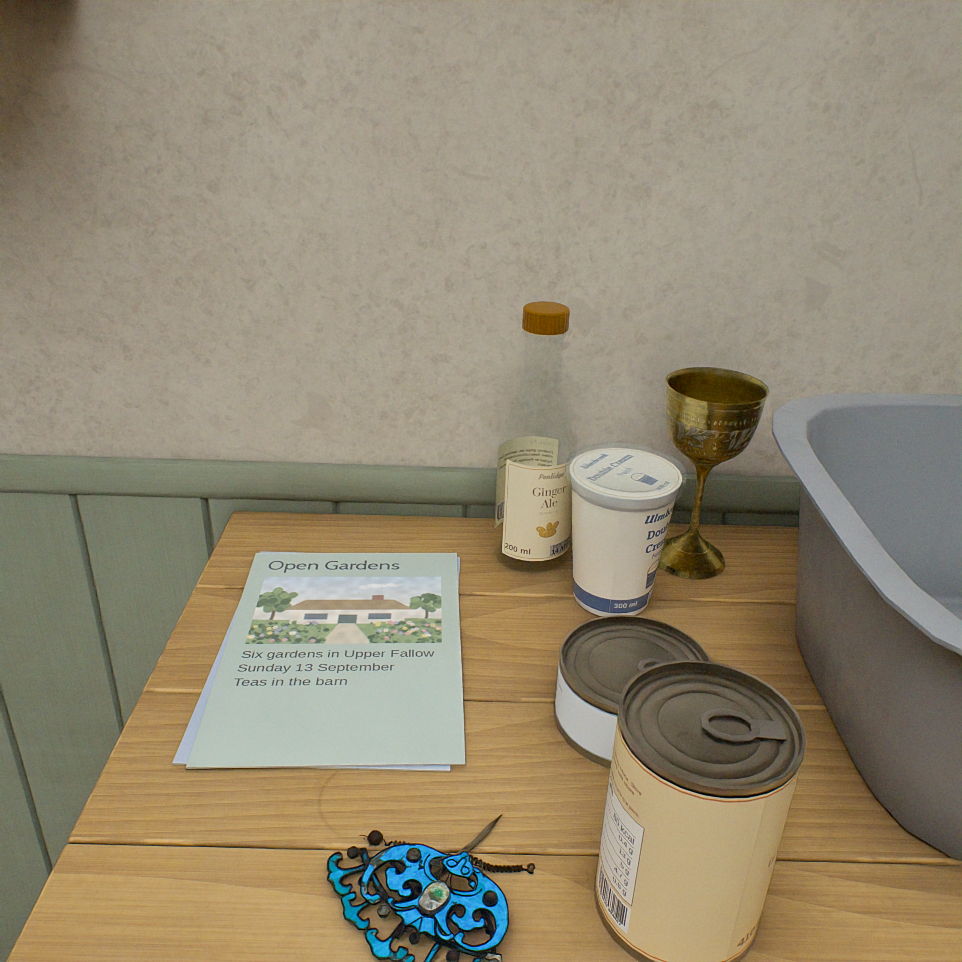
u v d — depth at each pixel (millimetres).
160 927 397
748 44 573
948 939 404
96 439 706
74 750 856
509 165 609
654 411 693
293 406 692
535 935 399
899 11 564
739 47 574
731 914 369
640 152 604
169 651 566
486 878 415
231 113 594
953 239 631
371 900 403
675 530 718
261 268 642
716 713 371
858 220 625
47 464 710
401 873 416
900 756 441
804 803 472
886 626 430
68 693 823
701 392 649
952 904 420
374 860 422
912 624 377
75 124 598
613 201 619
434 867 430
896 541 622
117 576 762
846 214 623
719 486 716
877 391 685
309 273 644
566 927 403
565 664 507
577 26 569
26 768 867
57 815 897
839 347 668
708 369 644
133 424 700
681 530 718
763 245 633
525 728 515
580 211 623
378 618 599
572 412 694
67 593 771
